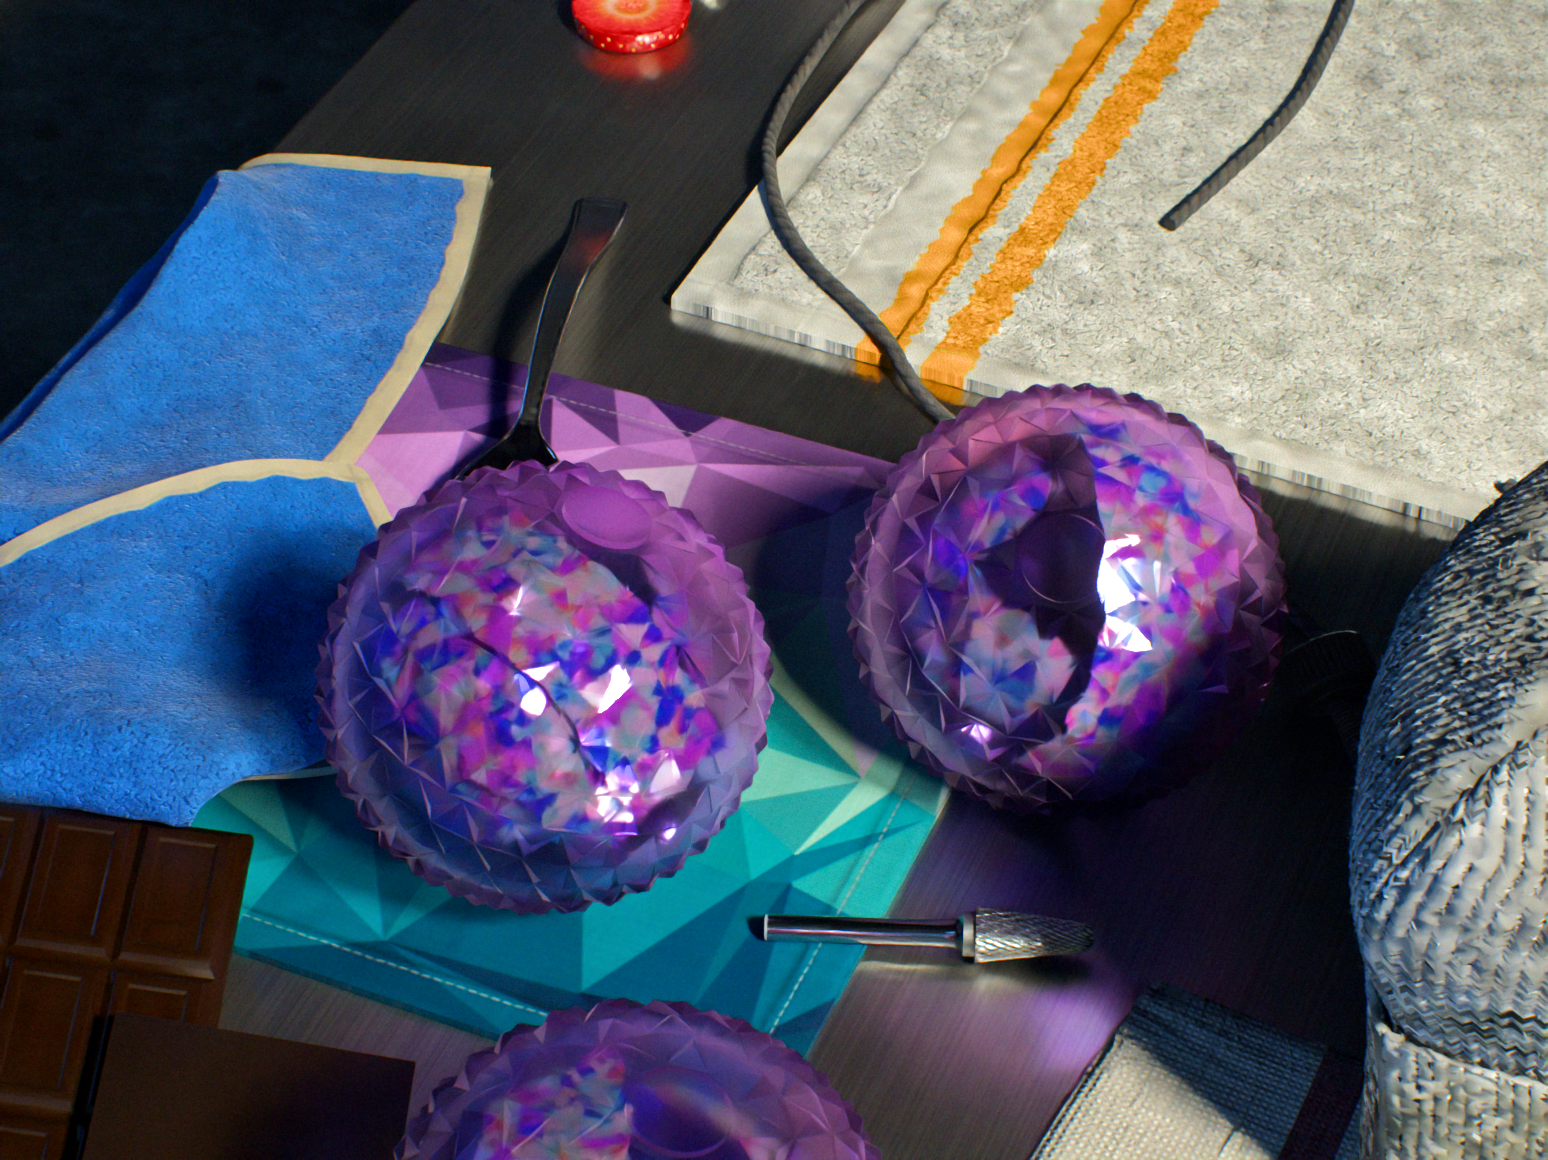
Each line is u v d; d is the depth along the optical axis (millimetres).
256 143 2540
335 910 771
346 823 792
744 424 906
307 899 773
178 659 798
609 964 761
